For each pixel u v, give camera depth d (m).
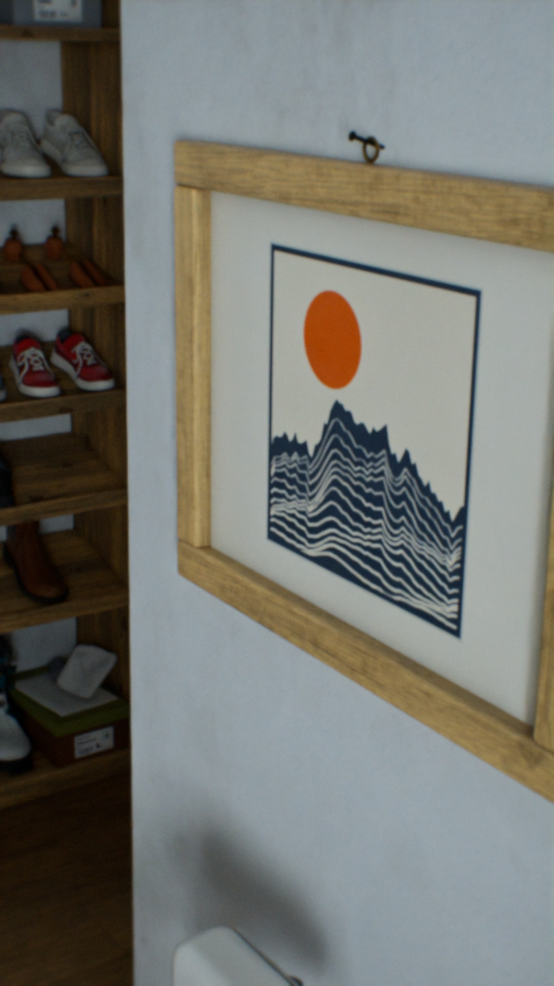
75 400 3.343
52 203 3.570
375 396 0.745
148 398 0.971
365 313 0.740
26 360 3.366
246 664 0.917
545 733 0.660
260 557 0.868
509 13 0.633
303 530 0.823
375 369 0.741
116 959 2.986
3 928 3.081
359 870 0.844
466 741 0.710
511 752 0.682
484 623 0.701
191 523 0.909
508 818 0.721
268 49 0.790
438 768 0.764
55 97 3.500
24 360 3.368
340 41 0.735
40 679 3.812
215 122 0.846
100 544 3.722
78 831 3.459
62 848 3.386
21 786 3.546
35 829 3.464
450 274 0.680
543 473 0.649
